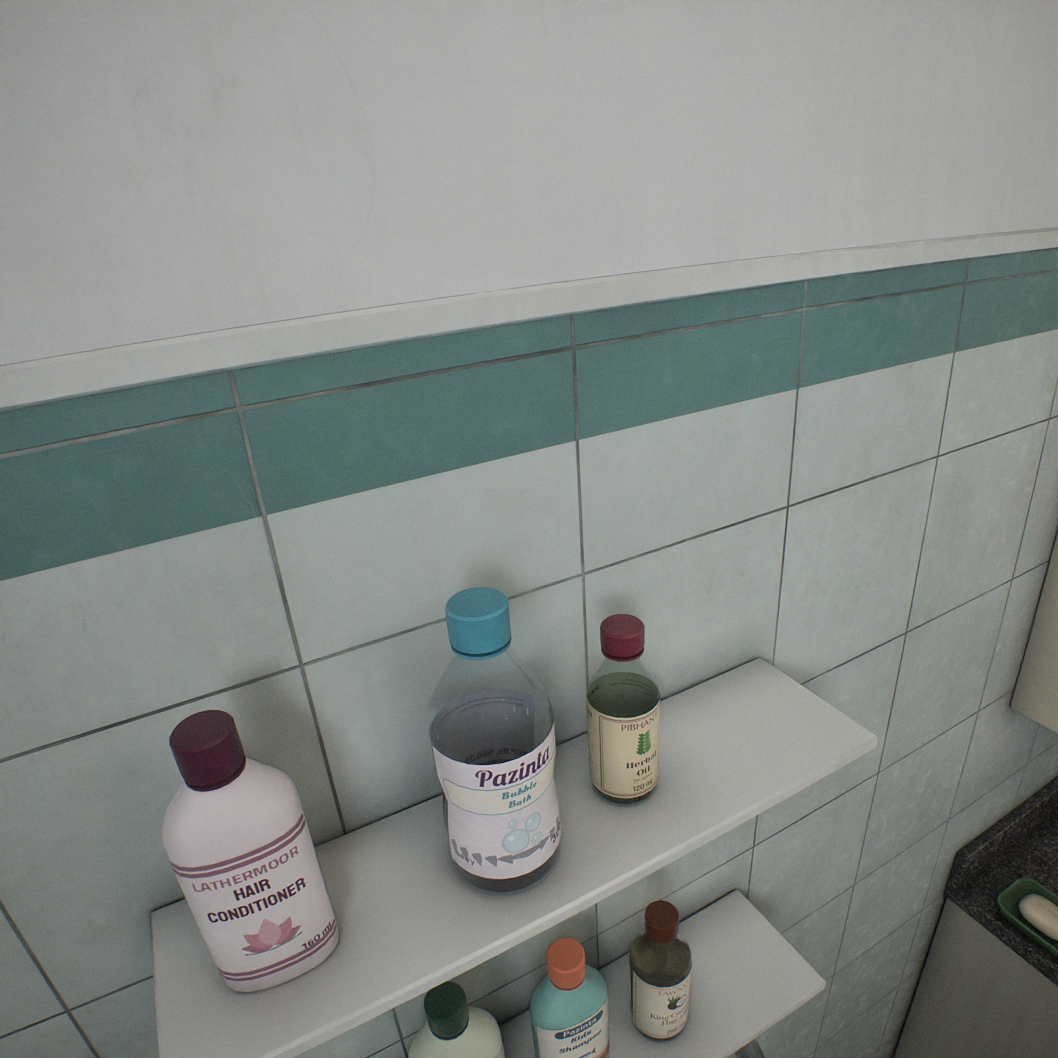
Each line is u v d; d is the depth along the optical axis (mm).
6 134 286
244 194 337
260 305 358
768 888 805
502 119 381
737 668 622
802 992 653
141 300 332
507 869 419
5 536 330
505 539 467
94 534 349
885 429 615
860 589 680
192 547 375
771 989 659
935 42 505
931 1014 1183
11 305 308
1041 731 1057
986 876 1088
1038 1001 981
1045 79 576
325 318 365
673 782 507
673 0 402
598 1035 577
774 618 631
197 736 328
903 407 617
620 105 410
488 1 357
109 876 416
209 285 344
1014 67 553
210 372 349
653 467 505
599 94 402
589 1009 555
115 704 384
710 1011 646
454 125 371
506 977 632
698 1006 651
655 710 464
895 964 1113
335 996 379
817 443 579
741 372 513
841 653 703
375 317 376
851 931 971
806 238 510
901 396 610
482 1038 508
